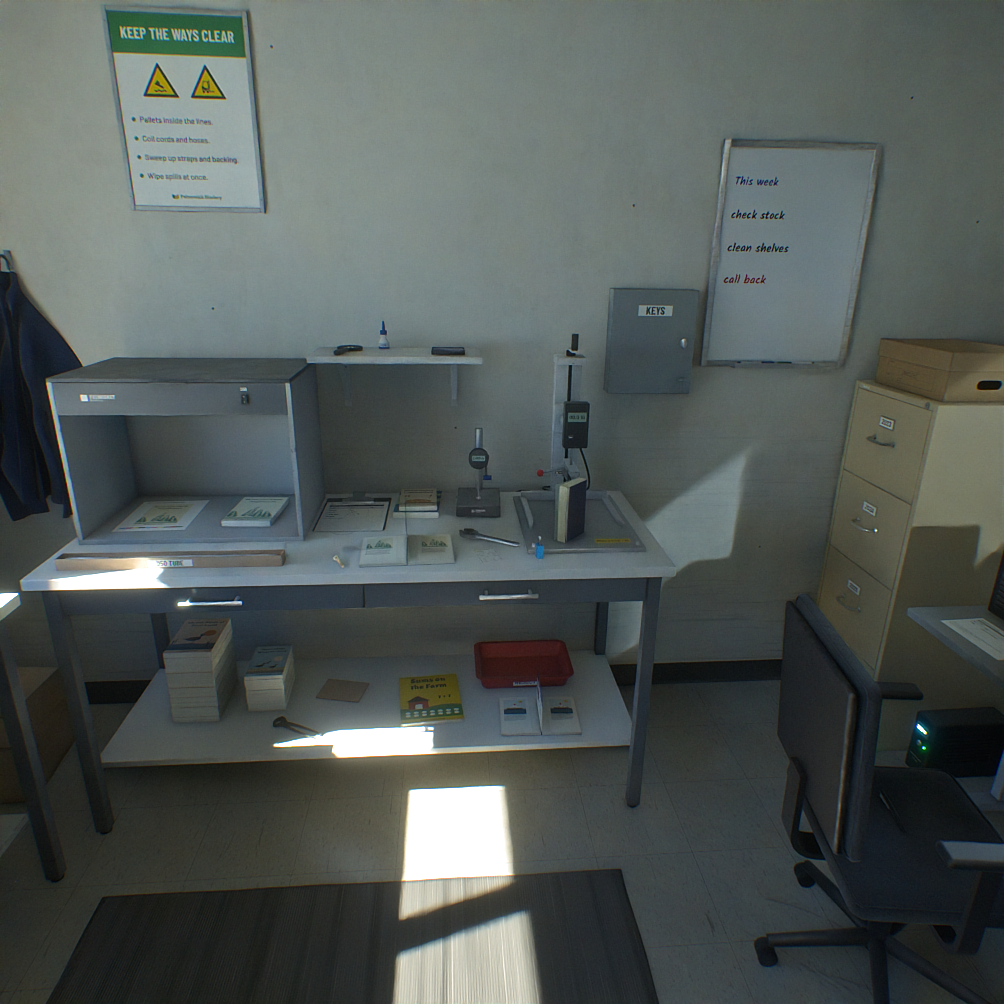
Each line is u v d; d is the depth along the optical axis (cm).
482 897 201.3
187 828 223.7
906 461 235.1
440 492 256.4
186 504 240.5
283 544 213.2
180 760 221.8
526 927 192.3
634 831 225.6
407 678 263.9
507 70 222.1
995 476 229.4
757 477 276.1
